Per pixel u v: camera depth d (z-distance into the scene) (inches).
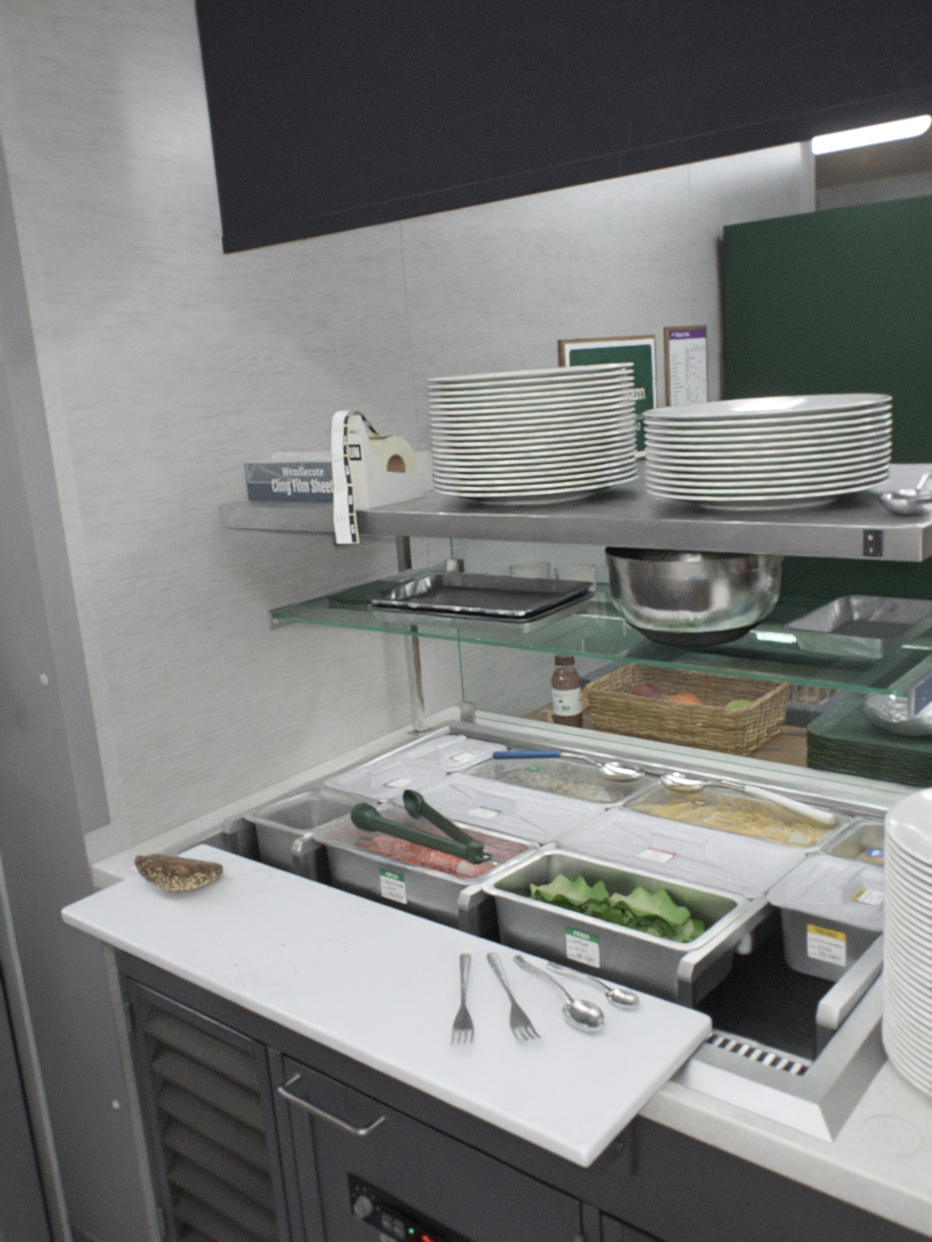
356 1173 58.78
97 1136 76.25
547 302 100.64
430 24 54.51
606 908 58.12
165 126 68.17
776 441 48.12
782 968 61.34
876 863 62.89
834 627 54.32
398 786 74.60
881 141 200.32
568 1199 48.65
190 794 73.99
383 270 83.95
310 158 61.47
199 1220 71.30
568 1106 40.52
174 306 69.78
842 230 114.91
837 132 43.51
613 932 53.28
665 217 115.56
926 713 72.91
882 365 115.39
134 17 65.90
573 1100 40.82
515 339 97.41
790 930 55.15
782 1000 58.36
